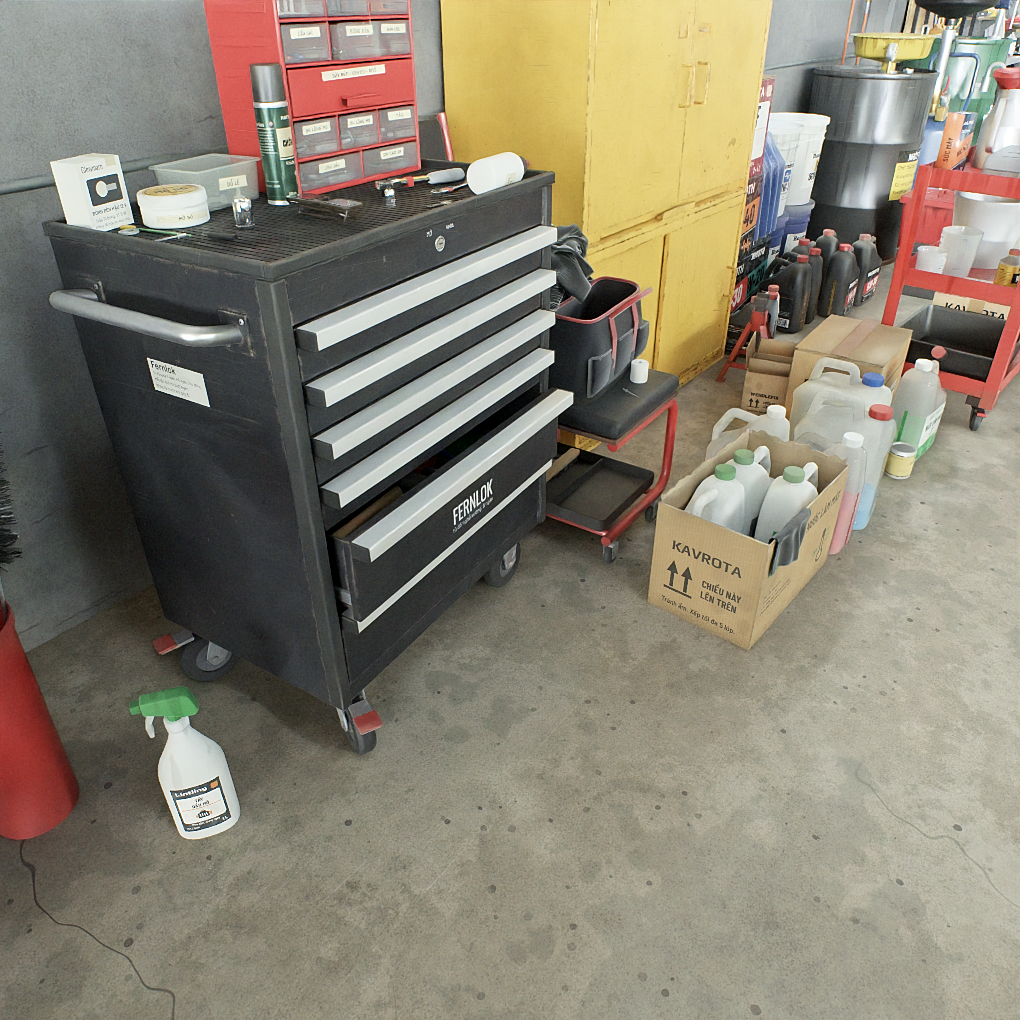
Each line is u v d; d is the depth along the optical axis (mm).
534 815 1344
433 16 1989
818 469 1845
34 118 1369
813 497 1722
